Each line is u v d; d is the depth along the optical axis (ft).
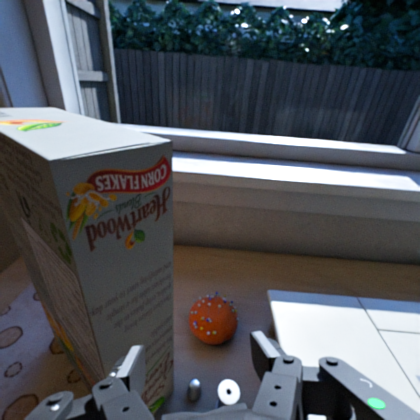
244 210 1.762
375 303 1.155
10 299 1.325
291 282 1.594
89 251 0.425
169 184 0.524
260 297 1.462
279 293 1.168
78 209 0.381
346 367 0.332
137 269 0.541
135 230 0.494
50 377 0.998
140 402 0.268
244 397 0.985
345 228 1.793
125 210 0.455
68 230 0.381
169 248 0.607
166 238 0.583
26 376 0.995
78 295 0.485
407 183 1.581
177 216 1.816
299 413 0.277
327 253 1.914
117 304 0.531
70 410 0.308
